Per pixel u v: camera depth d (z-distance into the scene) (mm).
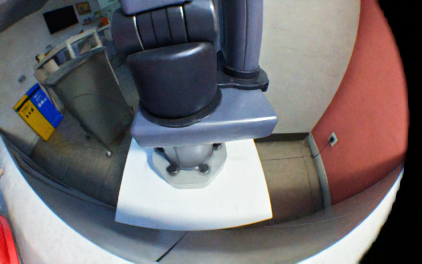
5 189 95
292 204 563
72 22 1954
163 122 141
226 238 279
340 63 295
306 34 318
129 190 267
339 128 439
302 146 831
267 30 391
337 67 323
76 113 807
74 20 1987
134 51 106
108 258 57
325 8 165
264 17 353
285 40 389
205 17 79
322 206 416
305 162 727
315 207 448
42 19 1248
